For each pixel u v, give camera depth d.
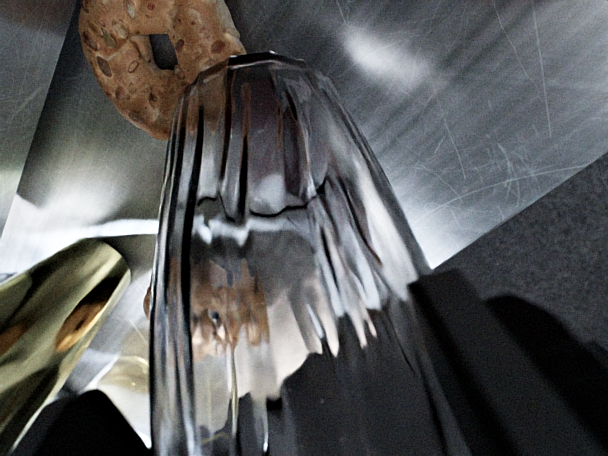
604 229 1.127
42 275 0.256
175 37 0.187
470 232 0.233
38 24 0.176
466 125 0.201
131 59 0.201
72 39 0.223
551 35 0.173
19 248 0.331
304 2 0.187
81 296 0.262
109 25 0.187
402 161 0.219
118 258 0.302
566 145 0.196
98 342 0.381
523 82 0.185
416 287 0.051
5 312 0.225
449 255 0.244
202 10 0.176
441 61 0.188
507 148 0.203
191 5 0.174
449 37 0.182
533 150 0.201
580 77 0.179
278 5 0.191
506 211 0.221
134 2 0.181
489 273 1.288
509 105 0.192
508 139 0.200
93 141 0.257
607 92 0.180
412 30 0.184
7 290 0.240
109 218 0.290
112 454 0.061
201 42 0.180
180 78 0.192
